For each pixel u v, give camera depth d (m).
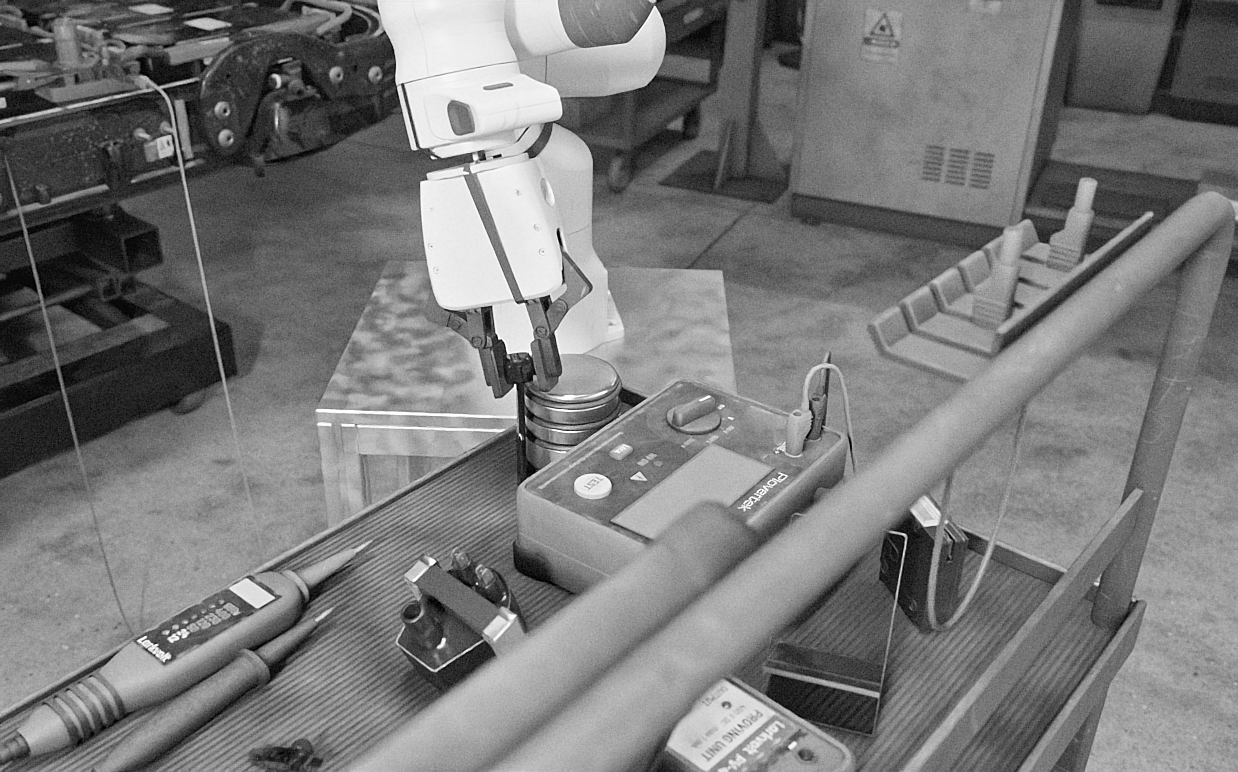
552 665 0.353
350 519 0.916
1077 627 0.827
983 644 0.810
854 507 0.389
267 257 3.489
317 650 0.792
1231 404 2.834
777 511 0.837
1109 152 4.492
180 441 2.605
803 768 0.656
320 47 1.955
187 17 2.259
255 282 3.335
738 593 0.349
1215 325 3.208
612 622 0.370
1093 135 4.675
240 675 0.744
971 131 3.474
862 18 3.466
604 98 4.158
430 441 1.250
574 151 1.267
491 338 0.909
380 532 0.908
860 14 3.464
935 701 0.762
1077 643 0.813
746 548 0.408
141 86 1.737
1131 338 3.130
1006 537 2.354
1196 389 2.895
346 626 0.814
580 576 0.832
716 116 4.808
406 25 0.827
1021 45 3.317
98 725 0.715
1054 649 0.807
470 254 0.877
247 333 3.062
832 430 0.919
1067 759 0.879
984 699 0.618
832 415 2.755
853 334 3.121
